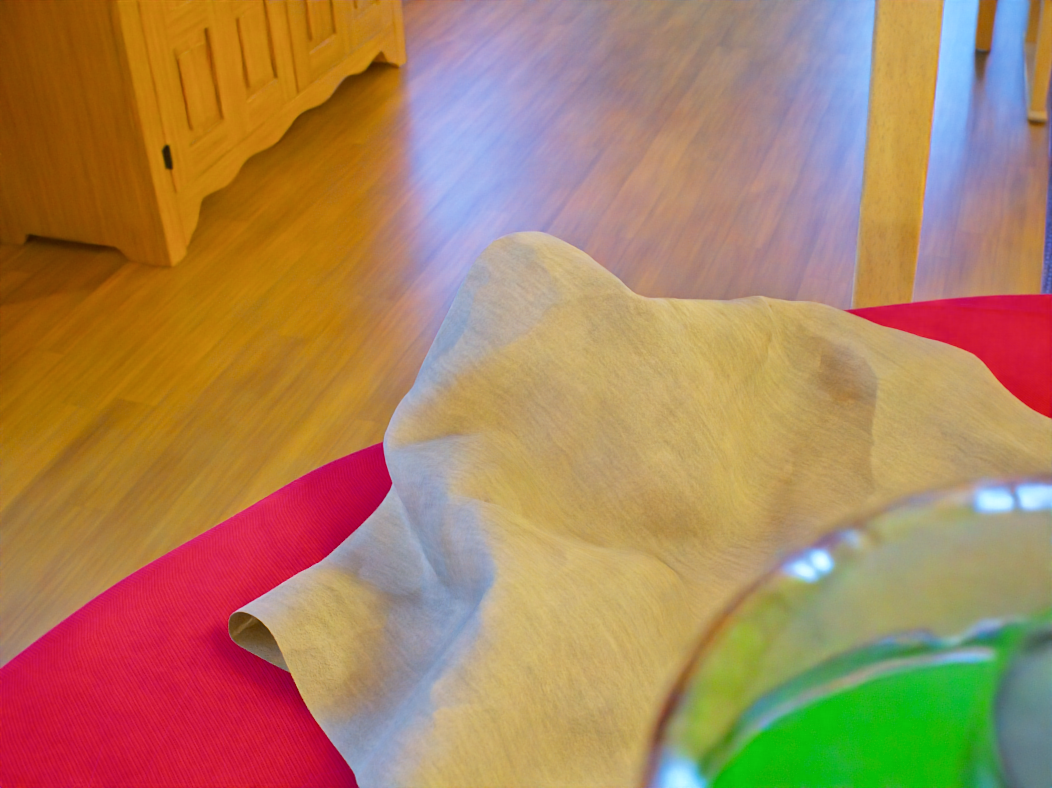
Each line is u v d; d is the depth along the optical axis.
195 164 2.238
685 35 2.984
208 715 0.436
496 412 0.488
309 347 2.003
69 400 1.928
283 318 2.076
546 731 0.390
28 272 2.260
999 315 0.604
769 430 0.519
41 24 2.032
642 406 0.479
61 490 1.753
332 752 0.420
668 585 0.449
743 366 0.512
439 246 2.233
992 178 2.335
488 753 0.374
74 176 2.197
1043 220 2.199
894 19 0.748
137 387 1.944
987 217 2.216
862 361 0.527
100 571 1.617
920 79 0.756
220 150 2.303
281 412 1.870
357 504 0.522
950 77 2.726
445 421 0.488
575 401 0.476
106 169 2.160
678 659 0.432
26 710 0.440
